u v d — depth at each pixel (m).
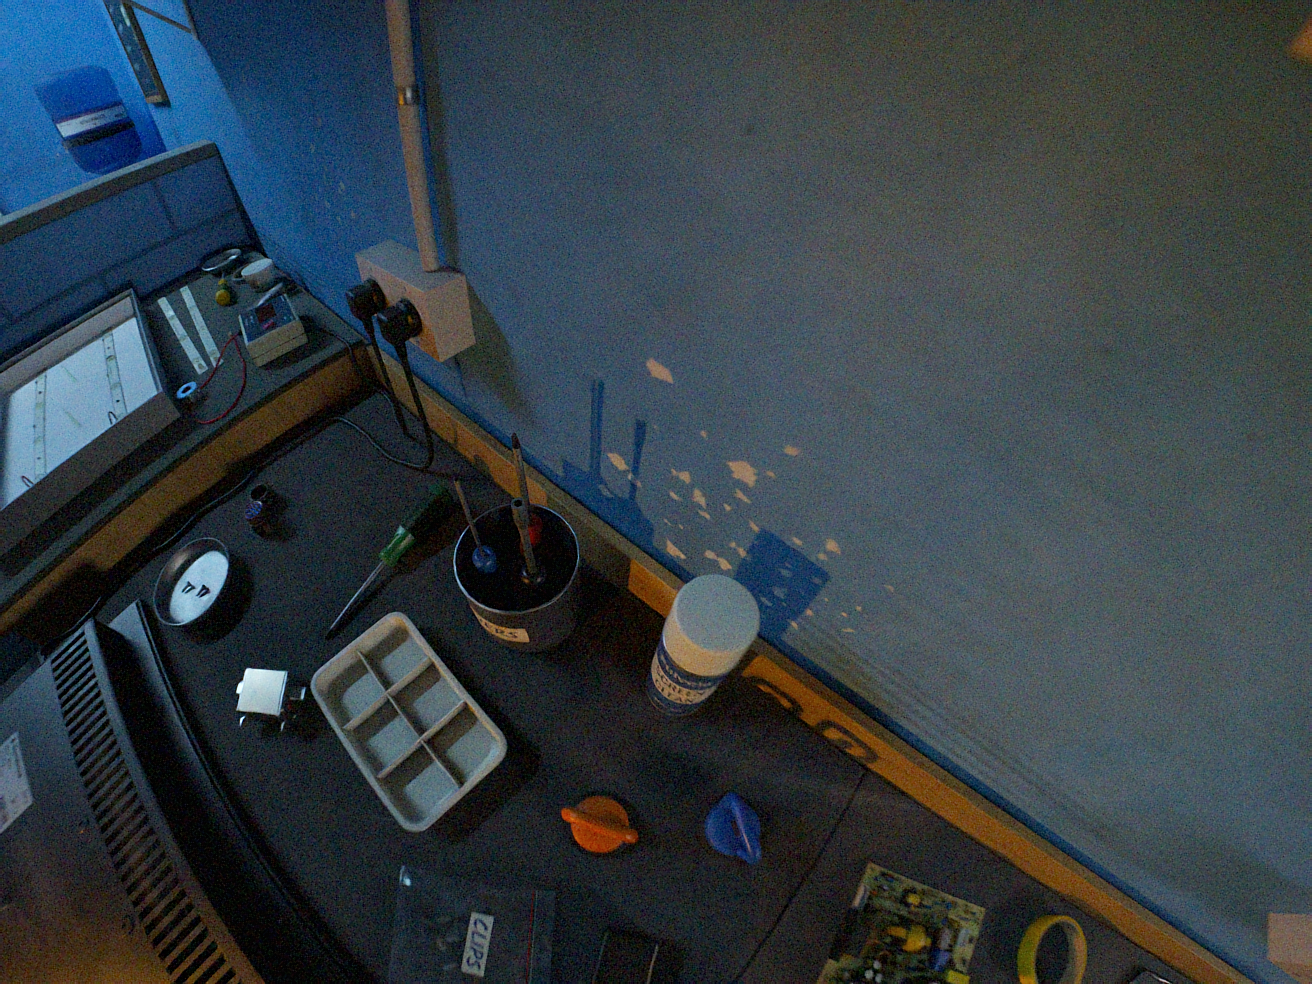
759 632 0.420
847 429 0.233
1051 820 0.312
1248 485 0.109
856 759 0.408
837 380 0.218
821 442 0.249
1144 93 0.070
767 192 0.174
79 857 0.170
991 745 0.308
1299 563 0.103
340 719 0.340
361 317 0.372
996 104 0.101
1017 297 0.140
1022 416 0.167
